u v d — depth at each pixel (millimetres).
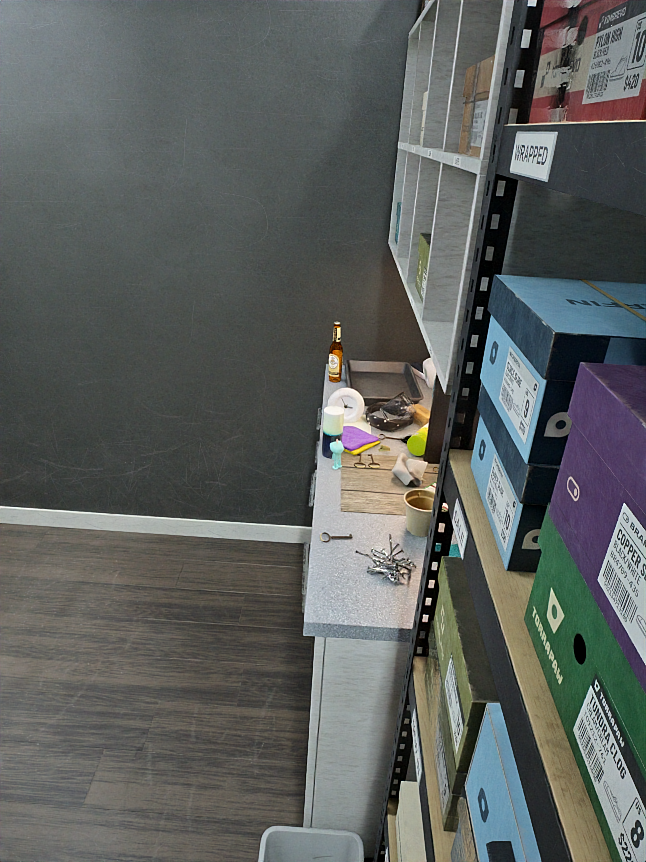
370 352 2361
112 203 2140
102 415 2531
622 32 405
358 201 2109
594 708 402
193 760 1803
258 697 2018
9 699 1954
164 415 2520
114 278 2264
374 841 1458
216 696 2013
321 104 1975
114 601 2383
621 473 359
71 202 2144
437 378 1582
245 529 2759
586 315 546
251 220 2151
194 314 2317
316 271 2225
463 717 698
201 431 2549
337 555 1316
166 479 2665
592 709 405
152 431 2557
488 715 616
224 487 2673
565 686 452
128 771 1760
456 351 890
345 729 1271
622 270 828
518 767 468
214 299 2287
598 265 826
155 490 2694
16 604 2337
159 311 2316
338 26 1873
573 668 440
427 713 932
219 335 2352
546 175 489
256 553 2701
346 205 2116
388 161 2046
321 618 1144
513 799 533
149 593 2435
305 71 1933
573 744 431
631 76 388
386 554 1292
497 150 646
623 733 364
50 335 2377
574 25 487
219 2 1855
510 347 620
